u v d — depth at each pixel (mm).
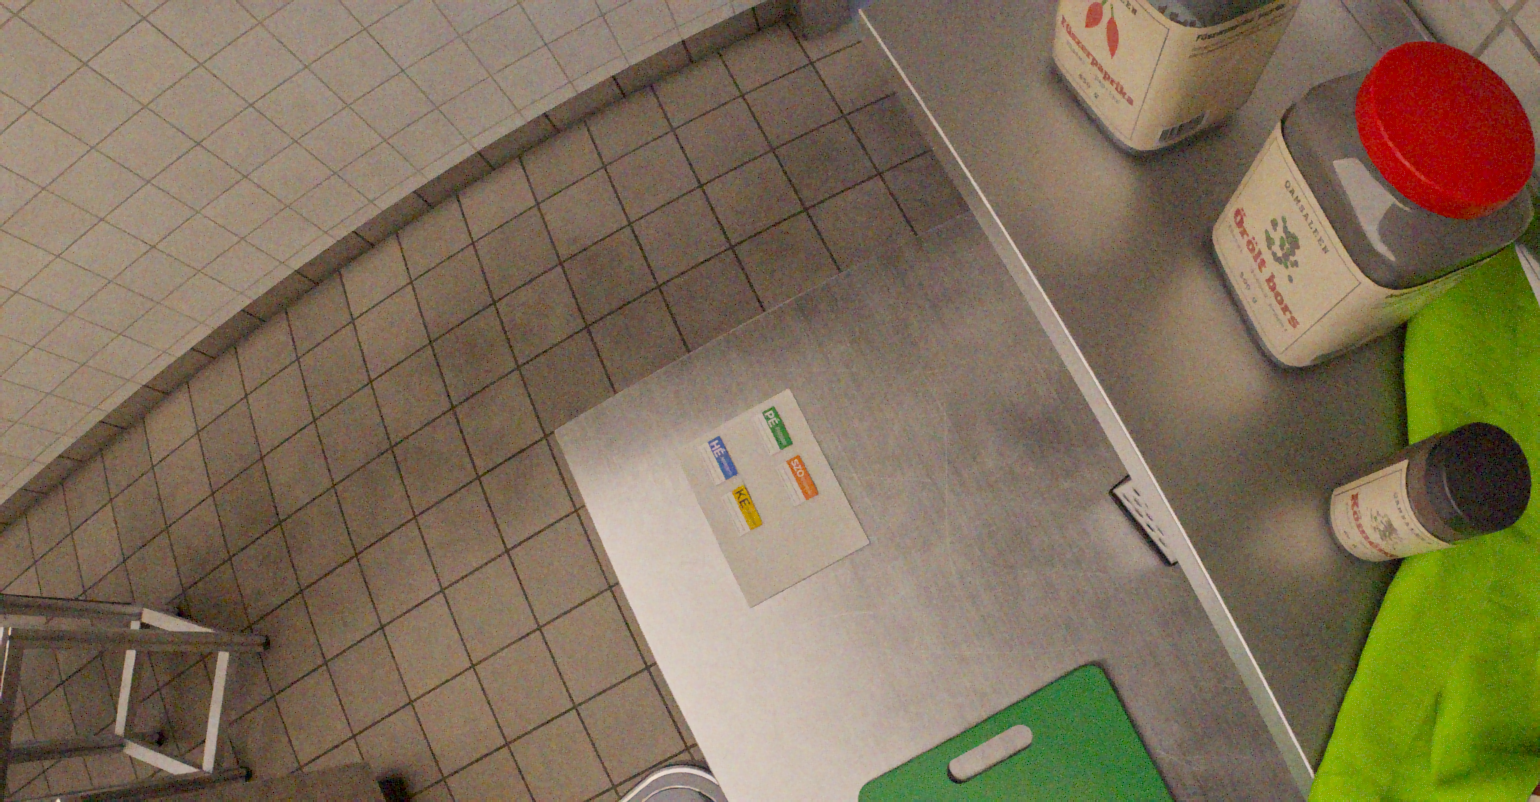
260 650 1712
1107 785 858
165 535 1779
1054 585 901
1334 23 430
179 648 1450
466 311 1874
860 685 883
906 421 924
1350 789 354
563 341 1865
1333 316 328
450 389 1845
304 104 1398
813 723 876
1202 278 404
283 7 1182
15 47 895
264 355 1854
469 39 1520
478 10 1467
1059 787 857
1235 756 877
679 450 913
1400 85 258
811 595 896
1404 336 402
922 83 417
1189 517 386
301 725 1720
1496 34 357
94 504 1786
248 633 1702
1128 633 895
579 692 1751
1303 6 432
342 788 1454
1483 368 383
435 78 1558
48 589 1747
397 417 1834
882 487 913
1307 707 374
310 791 1360
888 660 887
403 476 1813
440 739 1727
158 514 1786
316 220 1694
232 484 1802
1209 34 313
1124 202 409
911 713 880
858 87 1972
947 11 425
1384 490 327
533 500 1810
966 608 896
